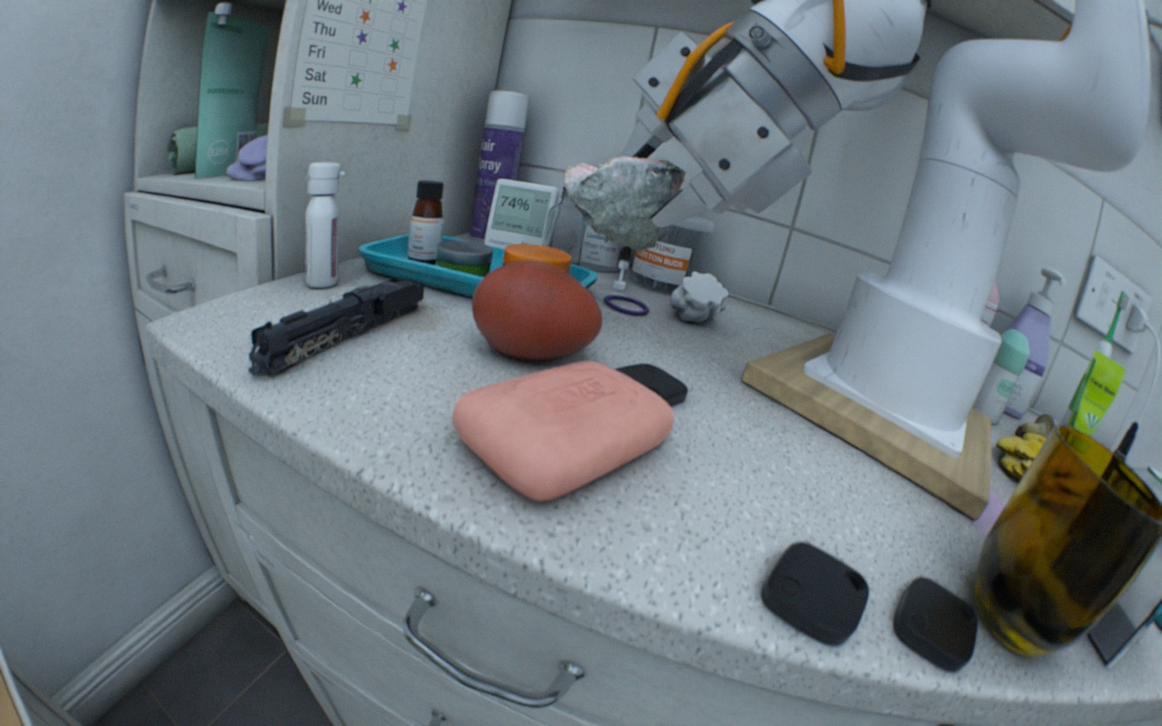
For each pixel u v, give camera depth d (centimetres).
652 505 18.7
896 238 43.9
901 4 14.1
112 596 50.6
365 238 43.6
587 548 16.0
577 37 48.4
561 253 39.6
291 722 62.8
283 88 27.6
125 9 28.1
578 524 17.0
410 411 21.5
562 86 51.6
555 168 56.1
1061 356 38.2
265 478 28.4
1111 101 9.3
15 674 18.3
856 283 29.6
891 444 23.8
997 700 10.0
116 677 47.5
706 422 25.7
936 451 23.6
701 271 54.4
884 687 11.7
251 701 63.1
